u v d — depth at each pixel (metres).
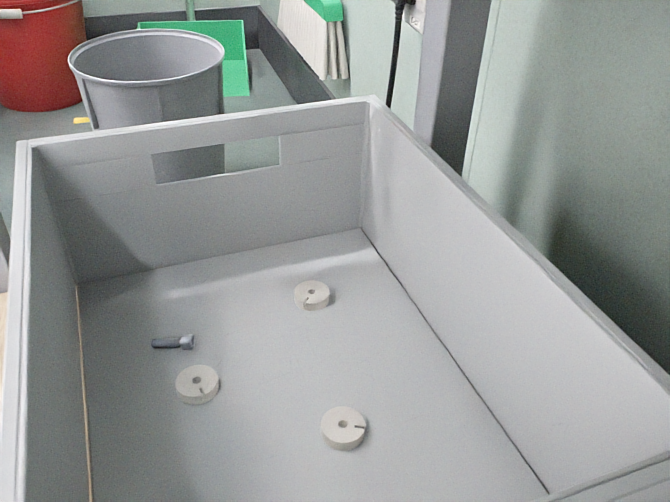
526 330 0.388
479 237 0.419
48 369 0.343
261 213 0.580
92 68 1.033
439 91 0.586
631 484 0.252
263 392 0.458
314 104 0.540
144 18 1.643
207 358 0.484
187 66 1.104
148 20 1.649
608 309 0.579
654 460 0.261
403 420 0.441
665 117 0.478
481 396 0.462
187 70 1.108
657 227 0.505
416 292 0.537
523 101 0.646
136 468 0.406
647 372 0.300
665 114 0.478
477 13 0.552
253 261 0.583
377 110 0.537
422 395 0.459
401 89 0.930
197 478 0.401
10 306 0.327
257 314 0.525
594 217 0.574
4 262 0.545
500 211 0.727
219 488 0.396
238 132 0.523
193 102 0.950
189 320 0.517
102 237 0.535
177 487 0.396
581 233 0.596
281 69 1.578
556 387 0.371
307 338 0.504
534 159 0.646
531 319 0.381
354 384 0.466
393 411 0.447
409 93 0.906
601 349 0.326
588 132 0.562
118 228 0.536
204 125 0.509
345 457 0.416
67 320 0.456
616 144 0.531
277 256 0.590
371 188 0.587
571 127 0.582
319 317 0.524
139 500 0.388
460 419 0.443
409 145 0.492
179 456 0.414
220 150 1.064
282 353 0.490
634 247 0.533
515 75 0.651
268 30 1.638
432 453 0.420
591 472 0.356
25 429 0.266
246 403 0.450
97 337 0.499
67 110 1.431
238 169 1.235
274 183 0.566
